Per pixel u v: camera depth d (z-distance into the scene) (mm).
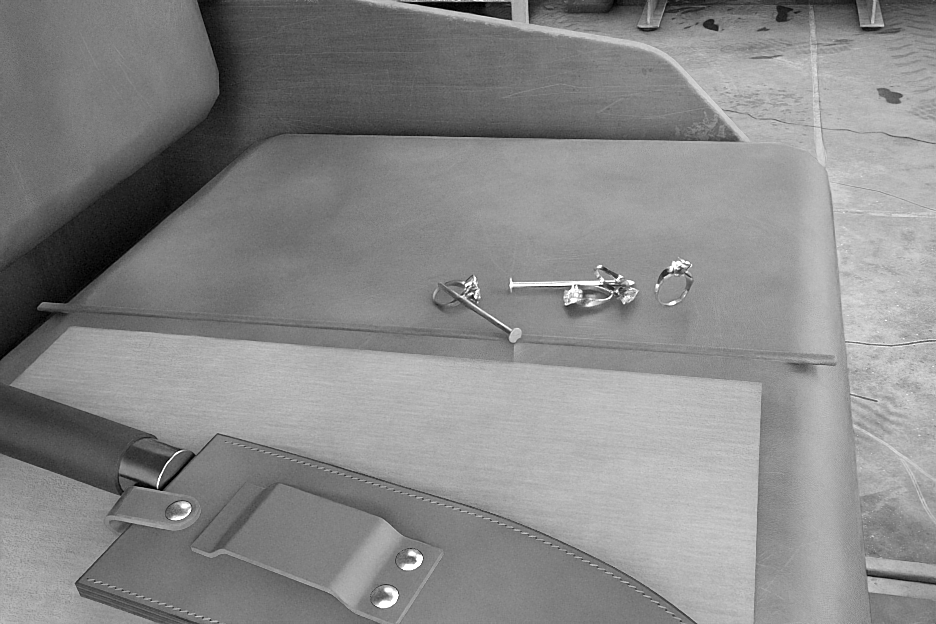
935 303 1739
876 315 1722
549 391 461
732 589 358
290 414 461
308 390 475
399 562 358
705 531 382
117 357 511
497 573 355
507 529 370
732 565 367
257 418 460
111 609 371
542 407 451
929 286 1784
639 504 396
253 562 359
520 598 347
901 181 2125
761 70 2723
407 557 358
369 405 462
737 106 2528
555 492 405
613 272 525
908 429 1474
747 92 2600
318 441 443
